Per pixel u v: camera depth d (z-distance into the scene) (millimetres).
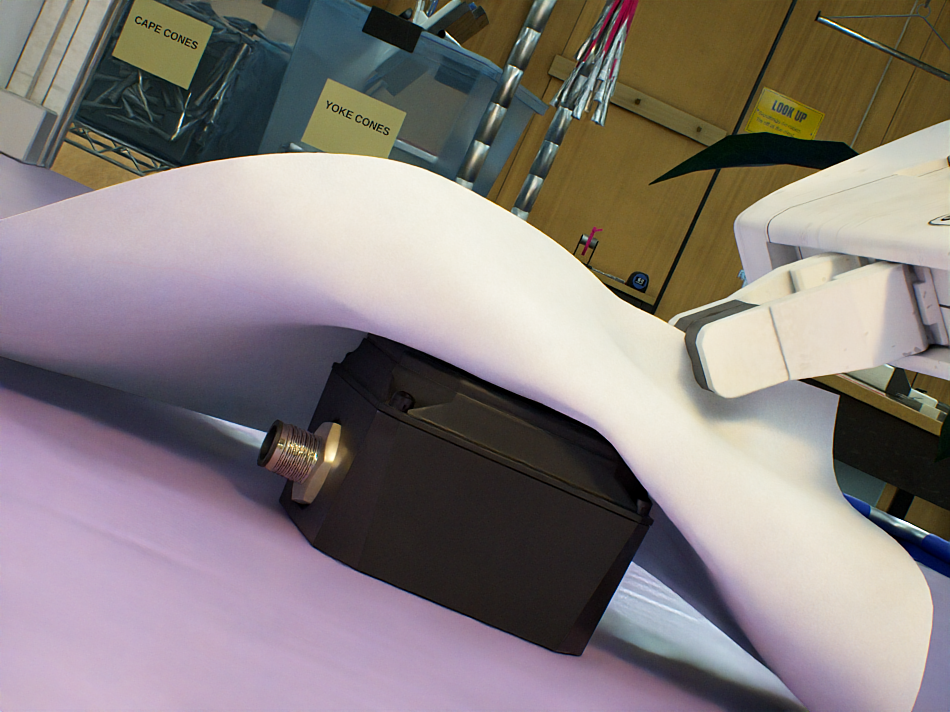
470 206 612
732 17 10351
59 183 1649
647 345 648
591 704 570
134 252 597
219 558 541
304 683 454
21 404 631
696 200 10375
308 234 593
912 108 10332
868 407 5011
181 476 633
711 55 10358
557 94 3489
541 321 603
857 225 664
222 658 444
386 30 3415
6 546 455
